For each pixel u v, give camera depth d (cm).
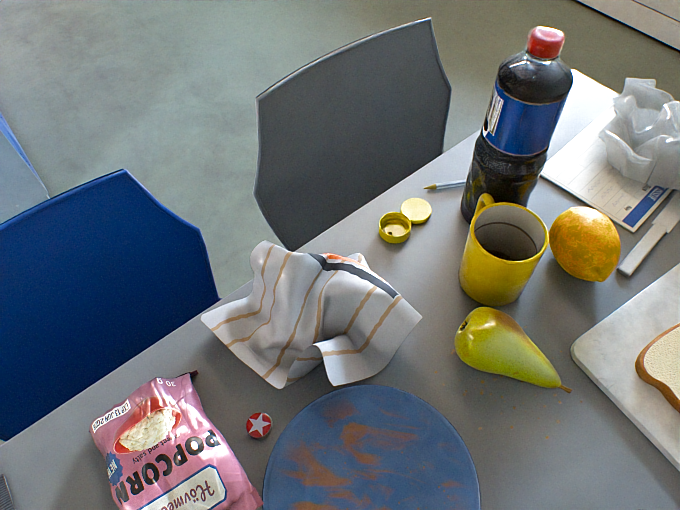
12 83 208.4
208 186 170.2
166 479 46.1
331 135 85.8
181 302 83.8
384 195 69.2
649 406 50.5
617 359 53.5
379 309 52.8
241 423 52.5
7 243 61.6
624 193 67.1
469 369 54.8
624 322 55.8
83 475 50.1
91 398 54.7
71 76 209.0
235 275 149.6
